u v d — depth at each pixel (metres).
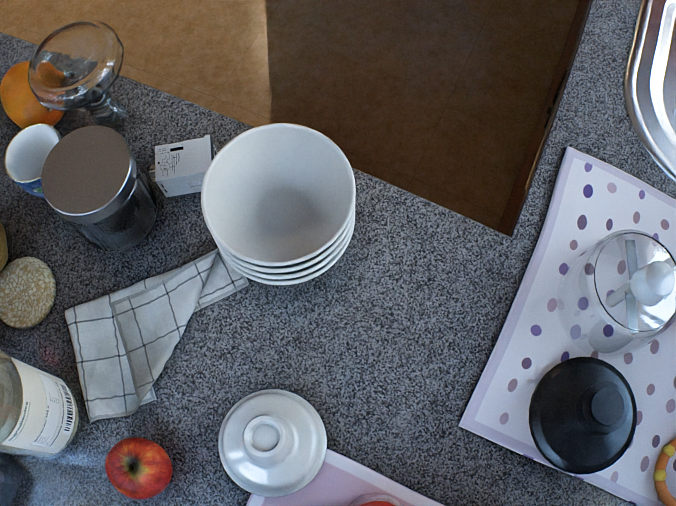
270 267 0.636
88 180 0.642
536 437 0.635
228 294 0.720
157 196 0.763
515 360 0.679
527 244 0.731
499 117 1.769
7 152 0.698
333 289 0.720
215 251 0.714
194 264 0.711
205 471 0.657
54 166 0.650
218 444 0.660
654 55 0.818
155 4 1.946
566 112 0.789
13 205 0.767
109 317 0.707
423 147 1.742
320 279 0.724
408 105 1.787
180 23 1.913
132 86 0.819
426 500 0.635
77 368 0.696
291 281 0.658
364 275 0.724
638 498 0.623
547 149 0.772
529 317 0.694
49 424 0.591
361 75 1.824
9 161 0.704
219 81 1.832
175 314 0.703
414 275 0.723
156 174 0.723
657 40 0.828
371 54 1.849
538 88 1.801
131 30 1.913
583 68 0.813
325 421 0.672
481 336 0.698
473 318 0.705
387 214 0.748
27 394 0.546
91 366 0.689
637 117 0.782
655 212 0.735
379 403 0.677
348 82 1.817
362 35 1.873
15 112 0.736
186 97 1.817
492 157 1.728
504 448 0.656
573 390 0.642
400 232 0.740
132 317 0.709
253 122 1.781
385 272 0.725
